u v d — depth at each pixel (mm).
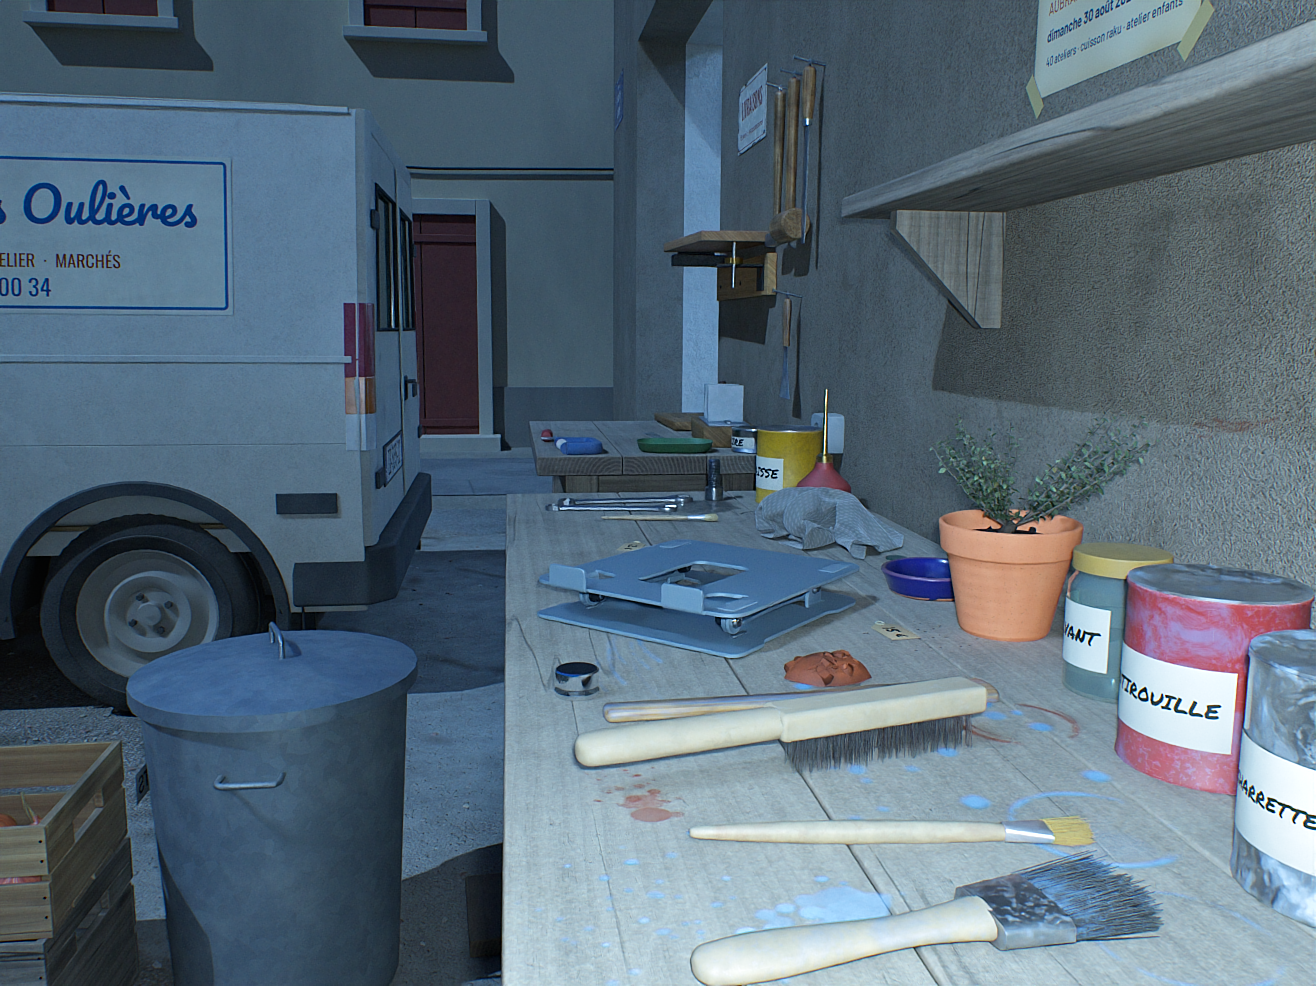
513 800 638
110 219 2985
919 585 1106
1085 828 590
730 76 2846
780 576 1044
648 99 4873
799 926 481
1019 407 1259
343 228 3073
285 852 1671
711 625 996
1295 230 815
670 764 692
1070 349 1143
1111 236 1063
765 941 465
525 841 587
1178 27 952
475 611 4365
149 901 2159
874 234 1748
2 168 2946
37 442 2979
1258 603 634
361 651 1837
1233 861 560
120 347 2993
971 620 984
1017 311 1261
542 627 1005
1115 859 572
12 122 2956
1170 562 802
